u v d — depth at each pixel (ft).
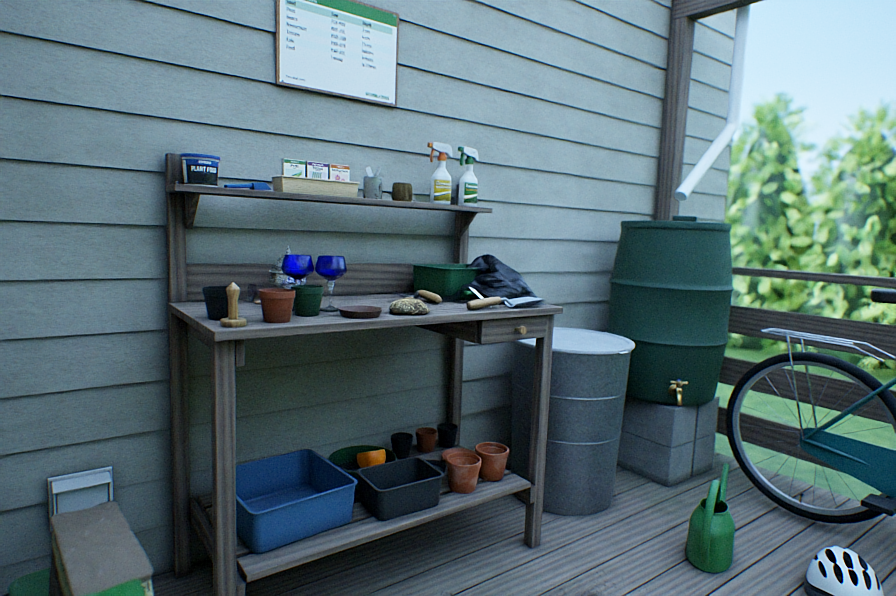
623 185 9.389
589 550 6.394
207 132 5.454
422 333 7.261
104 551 3.465
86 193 4.919
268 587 5.517
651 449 8.301
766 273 8.493
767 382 8.653
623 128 9.206
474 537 6.569
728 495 7.928
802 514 7.214
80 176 4.885
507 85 7.610
